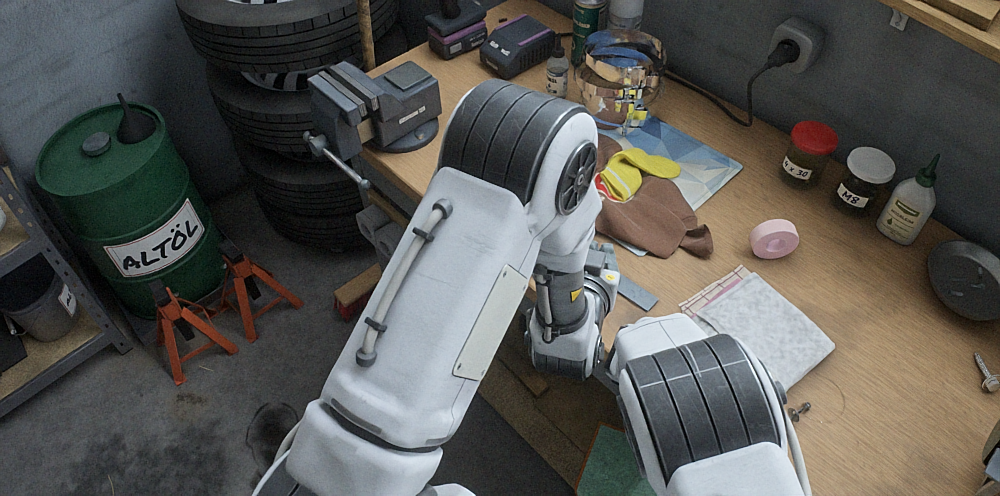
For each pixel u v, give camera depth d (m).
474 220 0.401
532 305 1.159
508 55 1.339
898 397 0.886
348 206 2.015
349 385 0.391
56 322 1.847
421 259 0.406
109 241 1.779
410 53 1.440
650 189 1.127
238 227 2.330
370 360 0.393
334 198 1.975
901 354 0.930
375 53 1.885
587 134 0.419
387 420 0.379
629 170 1.136
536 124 0.397
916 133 1.058
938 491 0.794
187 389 1.919
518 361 1.753
